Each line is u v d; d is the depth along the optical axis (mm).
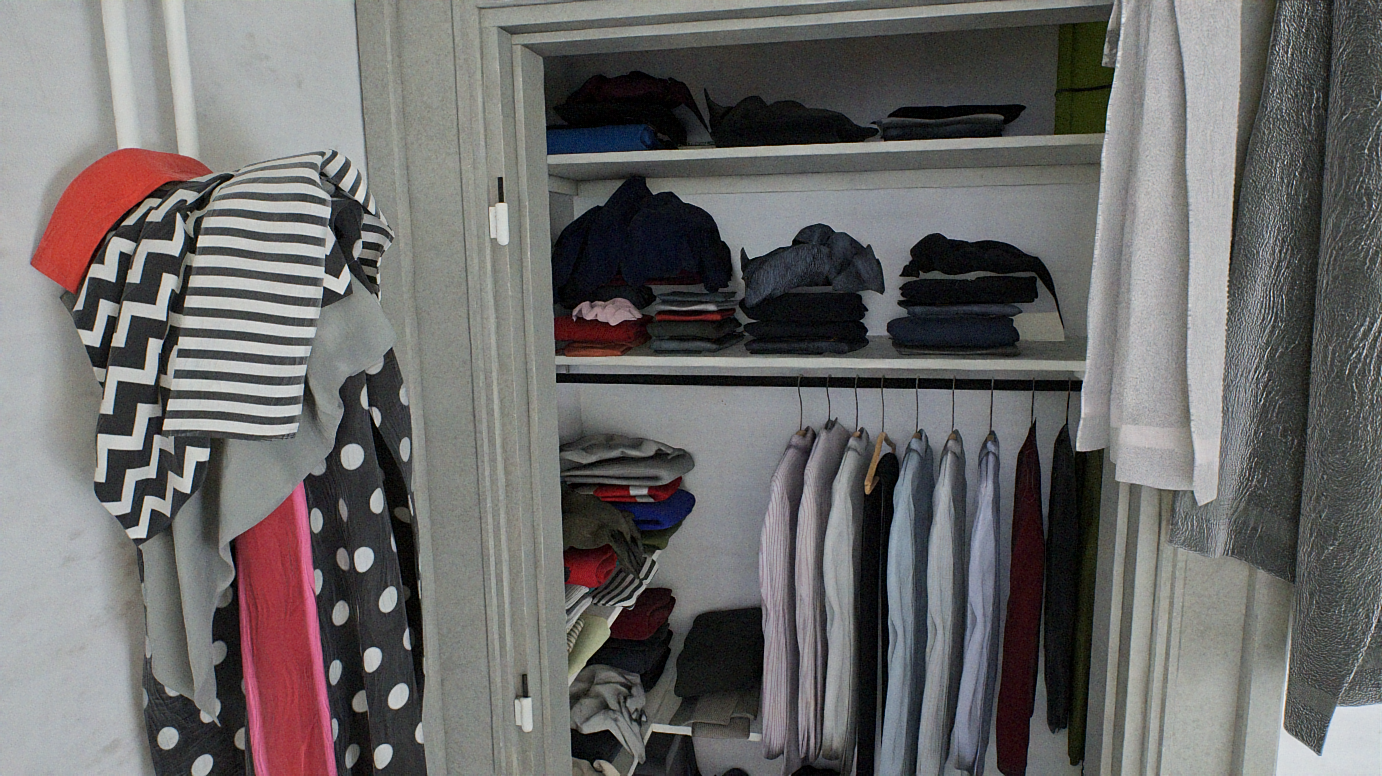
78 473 723
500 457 1169
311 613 743
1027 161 2013
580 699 1909
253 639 715
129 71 707
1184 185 847
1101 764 1124
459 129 1097
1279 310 892
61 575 709
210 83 858
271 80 945
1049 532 2133
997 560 2128
